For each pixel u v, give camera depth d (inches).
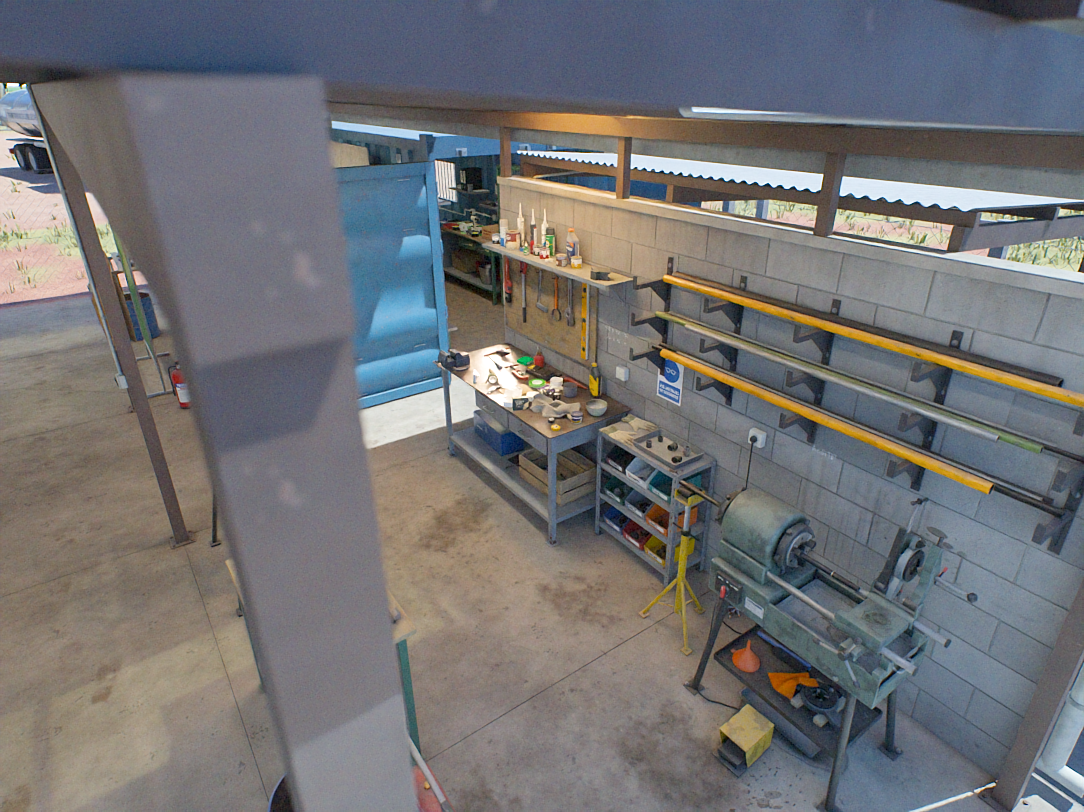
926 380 110.91
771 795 116.50
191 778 120.46
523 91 15.37
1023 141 90.12
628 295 167.04
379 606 17.42
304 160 12.21
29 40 10.28
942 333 106.82
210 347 12.38
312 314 13.28
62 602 161.81
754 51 19.19
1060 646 100.12
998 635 112.11
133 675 141.53
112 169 16.39
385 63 13.39
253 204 11.96
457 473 213.08
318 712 17.46
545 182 189.48
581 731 128.01
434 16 13.63
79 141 27.43
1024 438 99.03
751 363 140.29
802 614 116.93
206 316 12.15
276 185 12.08
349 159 294.43
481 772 120.66
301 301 13.06
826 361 125.08
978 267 99.80
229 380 13.17
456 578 167.76
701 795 116.53
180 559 175.77
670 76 17.72
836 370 122.75
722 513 125.21
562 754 123.70
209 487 207.10
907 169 110.18
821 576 123.48
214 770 121.76
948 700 122.88
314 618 16.35
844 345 121.53
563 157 184.48
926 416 106.22
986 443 105.69
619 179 159.02
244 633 151.79
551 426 168.47
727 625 152.20
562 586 164.73
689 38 17.65
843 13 20.84
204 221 11.61
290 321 13.07
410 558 175.02
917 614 106.68
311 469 14.89
